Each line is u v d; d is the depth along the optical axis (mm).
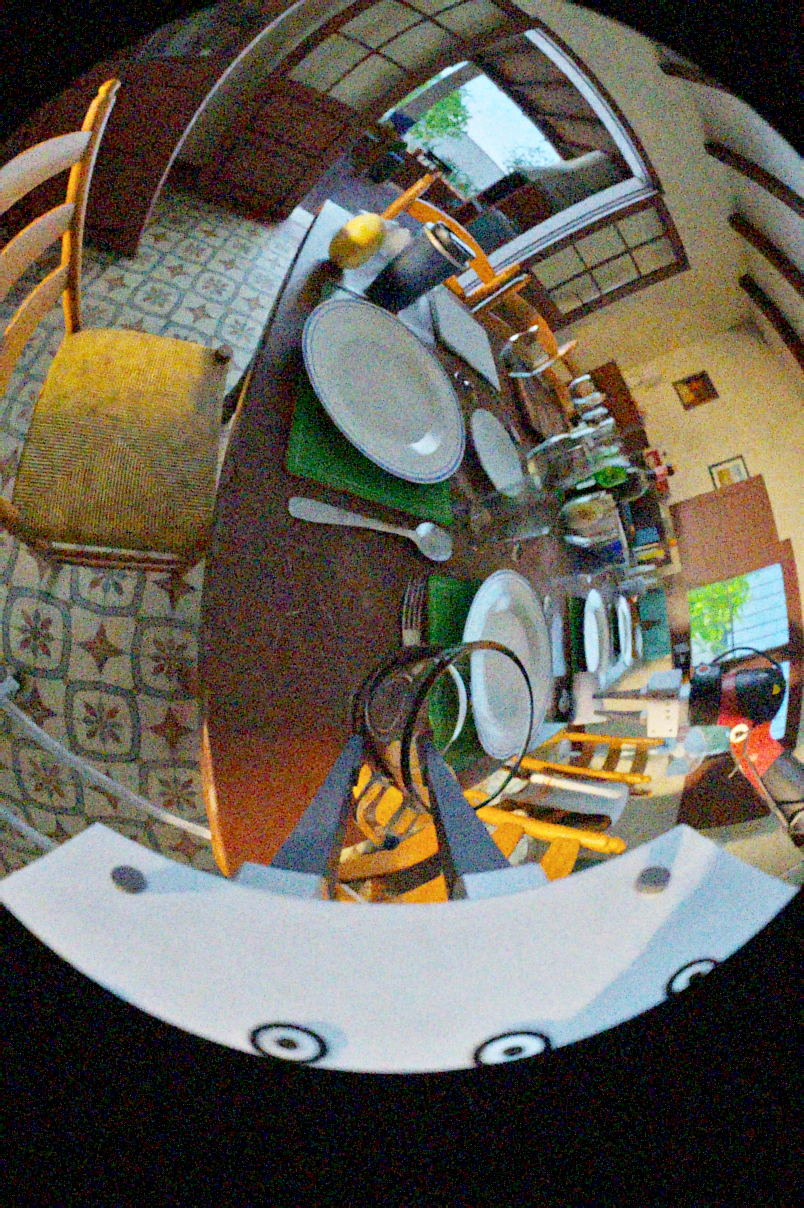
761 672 245
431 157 2648
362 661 273
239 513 233
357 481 315
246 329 1141
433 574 365
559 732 1181
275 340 294
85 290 647
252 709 198
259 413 264
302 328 323
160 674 687
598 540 764
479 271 797
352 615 279
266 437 264
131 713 592
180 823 433
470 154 7737
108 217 554
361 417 334
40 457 308
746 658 1420
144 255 826
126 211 578
